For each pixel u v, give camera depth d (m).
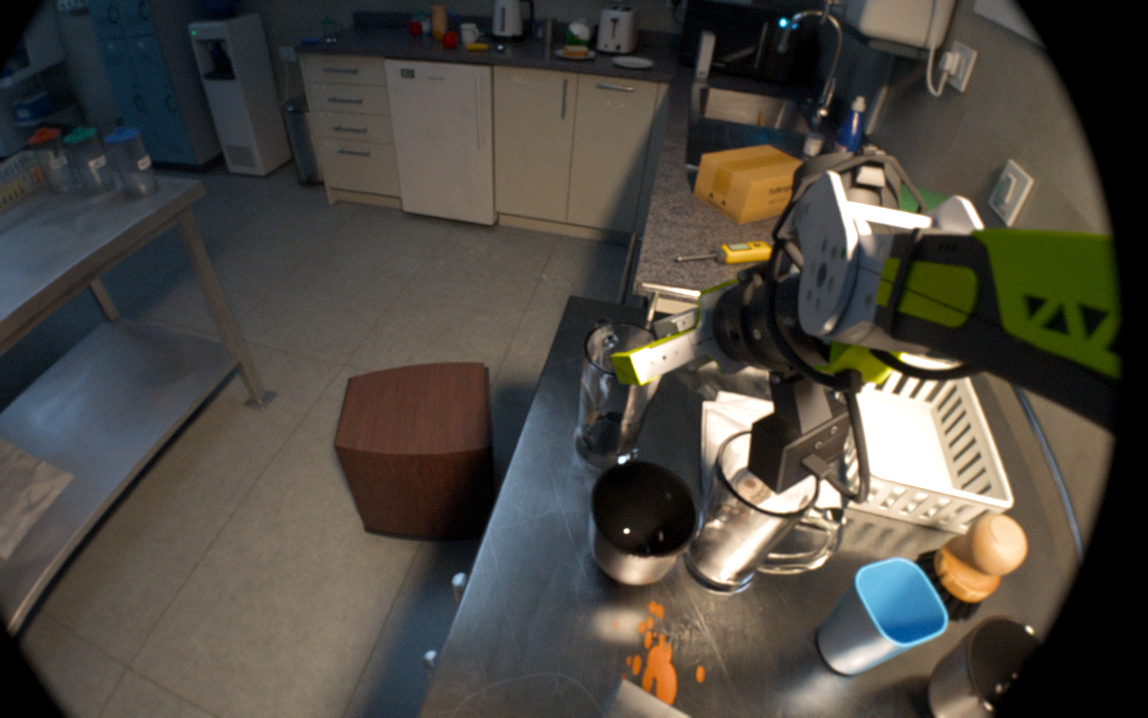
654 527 0.477
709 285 0.942
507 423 1.839
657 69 2.184
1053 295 0.089
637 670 0.402
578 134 2.422
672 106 1.770
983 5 0.853
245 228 2.839
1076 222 0.604
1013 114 0.777
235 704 1.136
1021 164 0.752
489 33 2.610
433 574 1.423
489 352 2.118
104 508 1.265
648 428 0.594
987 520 0.396
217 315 1.595
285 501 1.574
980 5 0.866
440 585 1.400
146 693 1.124
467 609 0.437
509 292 2.439
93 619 1.243
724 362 0.360
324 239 2.759
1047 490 0.593
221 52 2.935
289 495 1.591
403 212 3.008
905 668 0.394
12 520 1.179
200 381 1.605
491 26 2.714
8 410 1.464
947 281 0.131
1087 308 0.080
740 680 0.395
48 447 1.372
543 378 0.651
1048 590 0.431
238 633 1.266
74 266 1.043
